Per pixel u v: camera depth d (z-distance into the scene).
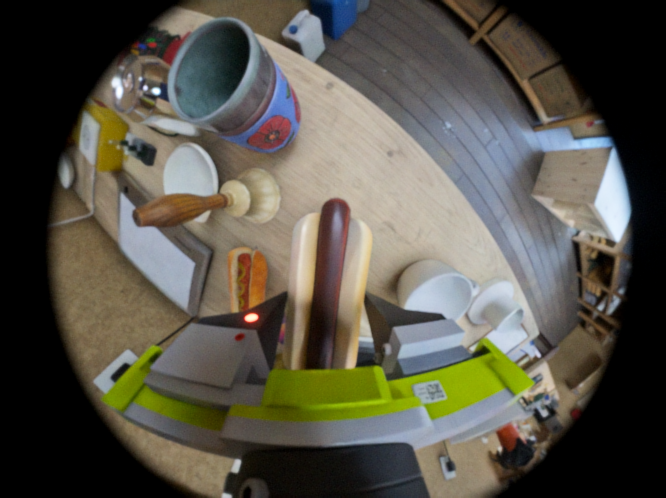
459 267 0.238
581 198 0.527
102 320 0.160
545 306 1.394
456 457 0.358
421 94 0.766
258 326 0.069
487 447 0.454
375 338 0.093
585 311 1.477
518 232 1.059
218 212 0.222
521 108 0.684
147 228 0.214
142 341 0.202
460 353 0.060
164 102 0.079
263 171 0.192
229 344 0.054
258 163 0.193
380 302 0.103
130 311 0.216
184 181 0.191
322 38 0.589
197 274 0.245
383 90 0.779
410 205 0.206
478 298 0.242
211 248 0.247
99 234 0.233
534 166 0.834
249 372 0.052
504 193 0.952
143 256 0.241
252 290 0.222
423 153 0.179
